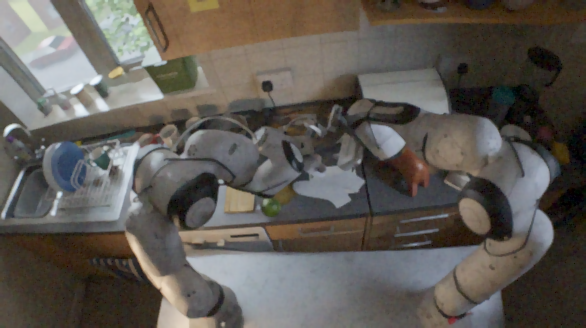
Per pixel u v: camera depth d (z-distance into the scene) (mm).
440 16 862
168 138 1314
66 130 1524
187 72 1286
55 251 1524
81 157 1359
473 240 1507
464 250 1030
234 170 664
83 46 1278
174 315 1055
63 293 1785
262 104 1451
